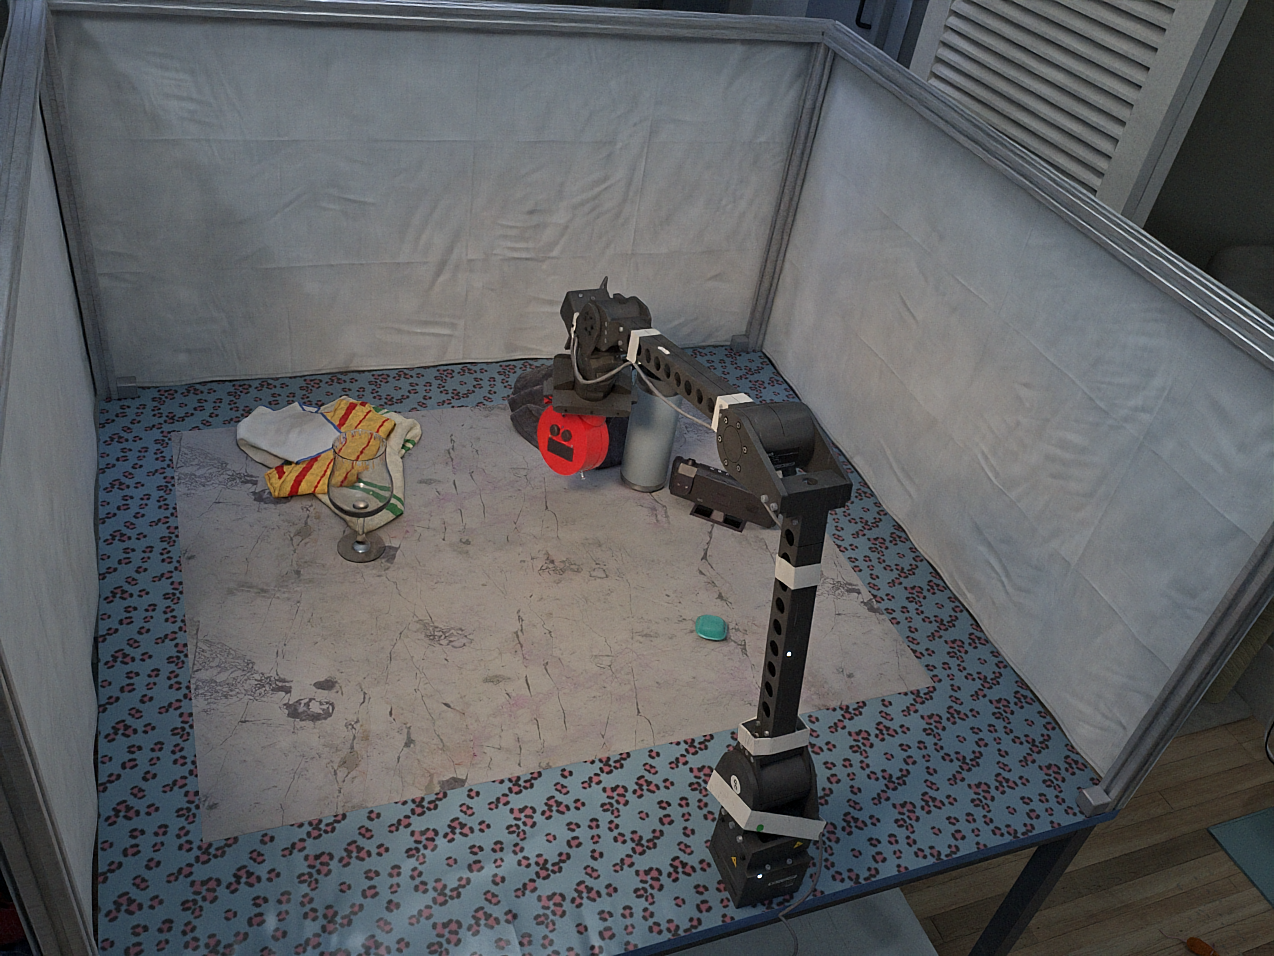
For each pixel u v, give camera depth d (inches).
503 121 71.02
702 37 70.88
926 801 56.44
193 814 49.62
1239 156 105.52
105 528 62.81
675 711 58.55
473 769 53.74
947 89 73.93
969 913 88.04
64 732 43.25
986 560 66.47
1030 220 59.65
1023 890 63.50
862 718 60.21
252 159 66.79
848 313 77.39
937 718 61.05
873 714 60.56
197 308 71.69
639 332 53.51
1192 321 50.71
